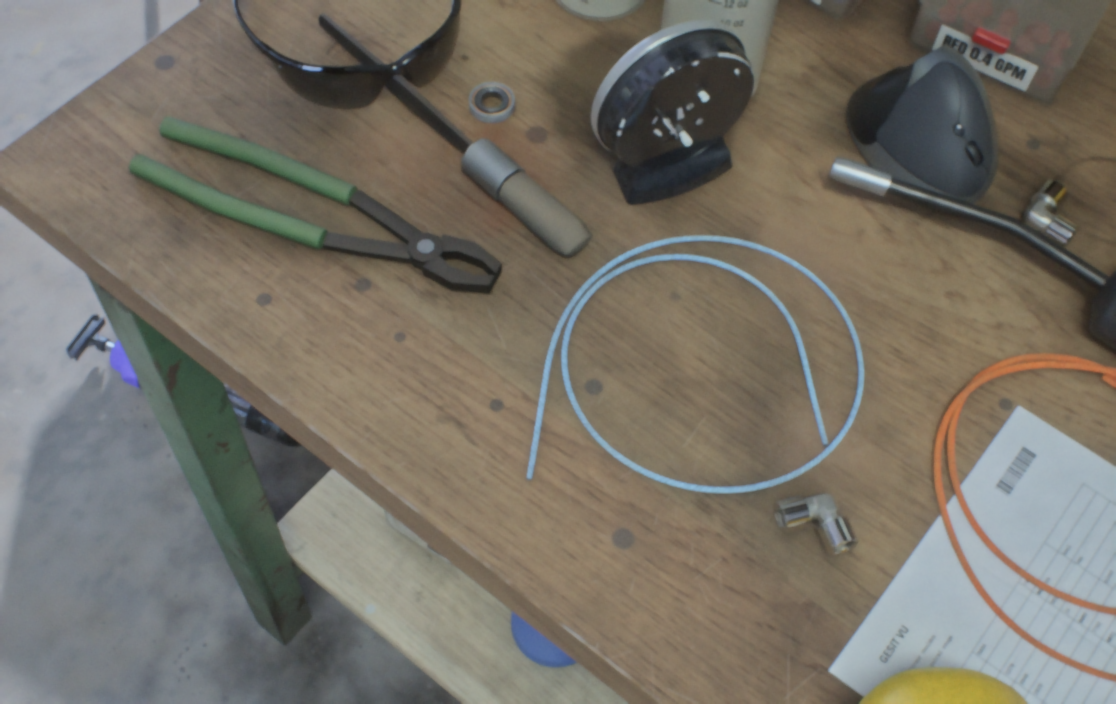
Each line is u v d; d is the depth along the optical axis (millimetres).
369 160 849
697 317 797
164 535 1673
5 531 1668
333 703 1572
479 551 715
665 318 796
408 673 1594
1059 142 878
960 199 832
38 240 1898
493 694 1402
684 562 716
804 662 689
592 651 691
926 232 836
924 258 826
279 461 1732
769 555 719
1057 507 740
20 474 1709
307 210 827
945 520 729
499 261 813
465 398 763
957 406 764
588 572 711
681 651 690
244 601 1632
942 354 790
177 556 1659
